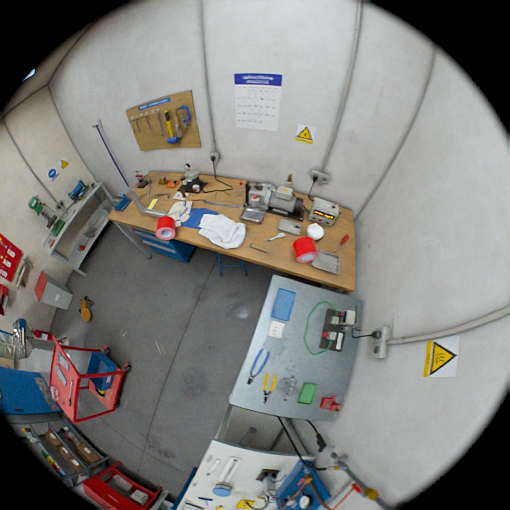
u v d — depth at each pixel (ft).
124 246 6.898
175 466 2.394
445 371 0.521
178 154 4.079
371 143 2.185
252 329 5.314
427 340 0.966
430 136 0.925
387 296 2.062
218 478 1.109
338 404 1.724
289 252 3.275
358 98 1.500
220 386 4.384
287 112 2.362
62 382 1.717
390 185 2.393
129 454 2.215
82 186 5.141
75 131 2.901
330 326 2.562
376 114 1.591
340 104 1.788
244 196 4.041
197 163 4.279
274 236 3.453
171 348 4.921
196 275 6.217
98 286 5.874
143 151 4.116
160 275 6.202
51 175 3.183
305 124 2.480
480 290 0.409
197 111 2.720
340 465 0.713
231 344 5.074
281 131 2.813
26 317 2.700
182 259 5.961
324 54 0.950
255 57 1.353
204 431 3.493
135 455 2.280
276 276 3.039
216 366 4.711
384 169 2.509
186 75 1.801
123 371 3.895
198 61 1.476
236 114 2.677
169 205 3.959
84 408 2.866
